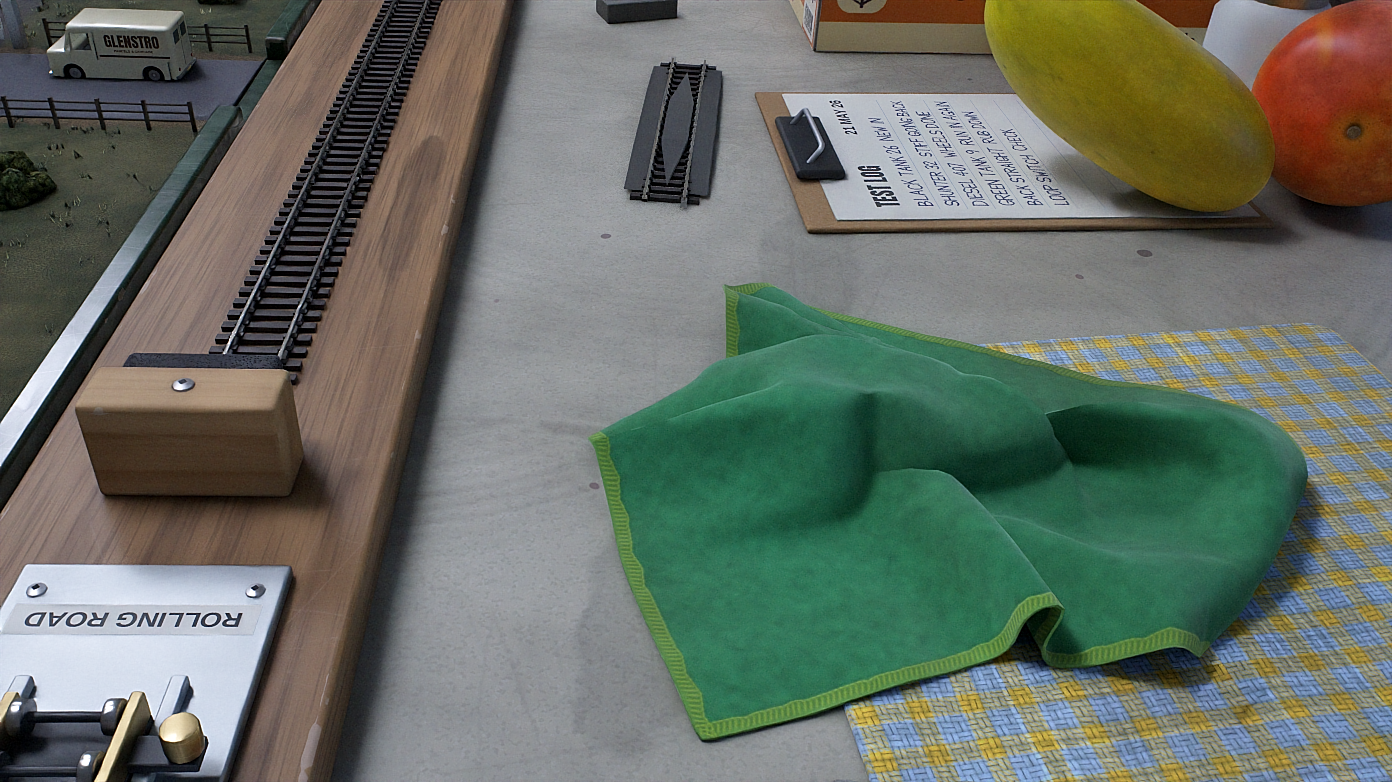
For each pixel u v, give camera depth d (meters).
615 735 0.305
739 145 0.594
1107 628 0.328
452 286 0.475
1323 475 0.402
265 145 0.527
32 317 0.442
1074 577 0.340
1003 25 0.525
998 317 0.476
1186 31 0.717
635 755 0.300
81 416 0.323
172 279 0.435
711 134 0.593
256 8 0.716
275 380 0.335
